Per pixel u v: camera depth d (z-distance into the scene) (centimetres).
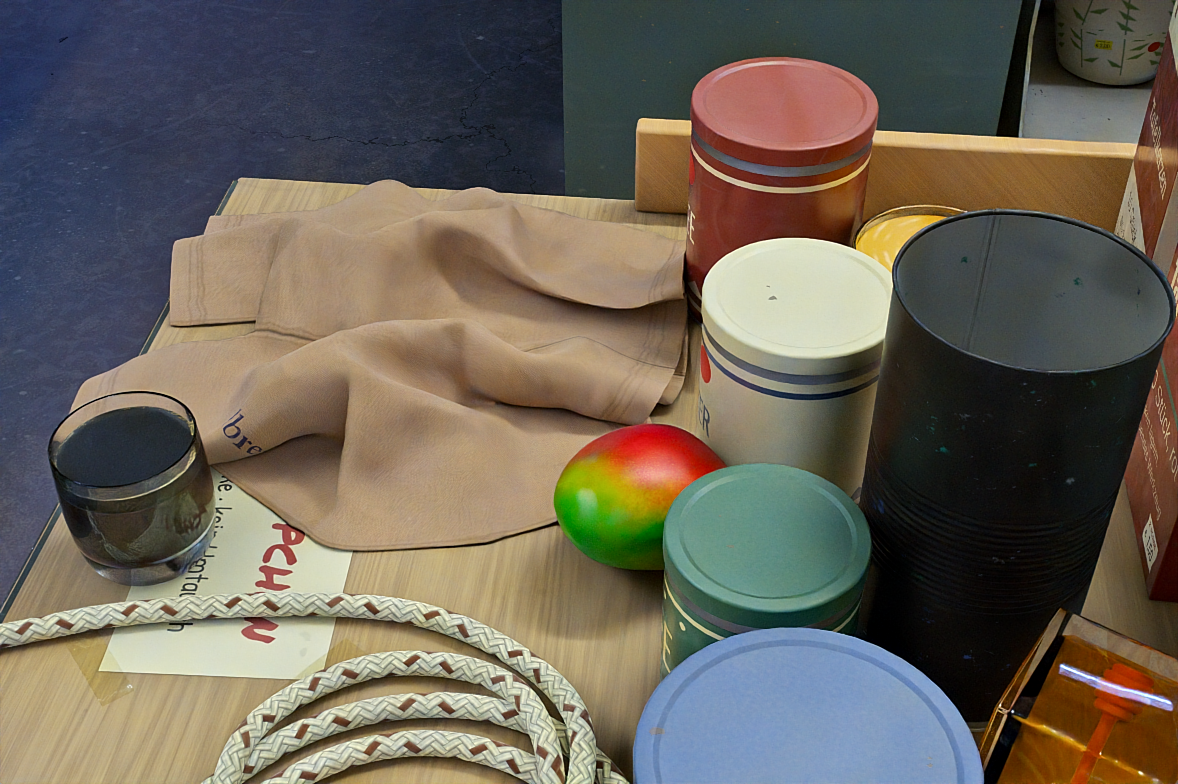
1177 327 69.5
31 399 197.8
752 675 48.9
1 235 226.5
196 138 247.6
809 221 79.2
